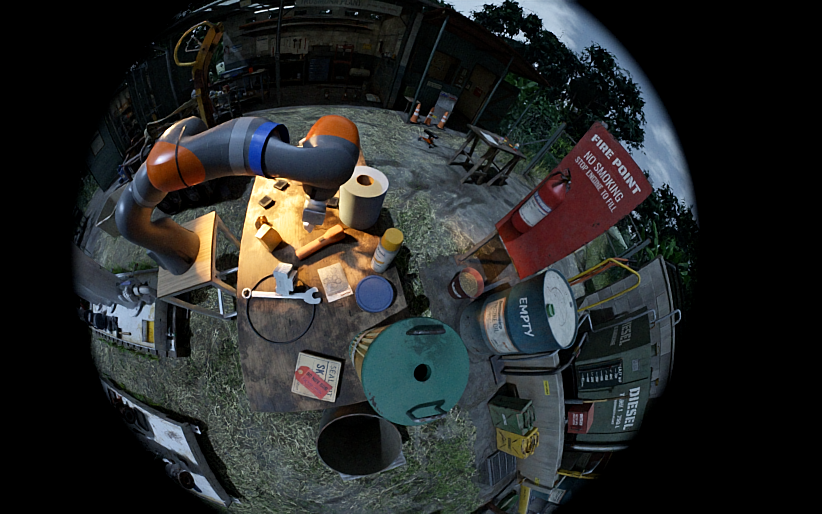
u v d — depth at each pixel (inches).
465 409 42.96
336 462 17.03
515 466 25.37
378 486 23.50
